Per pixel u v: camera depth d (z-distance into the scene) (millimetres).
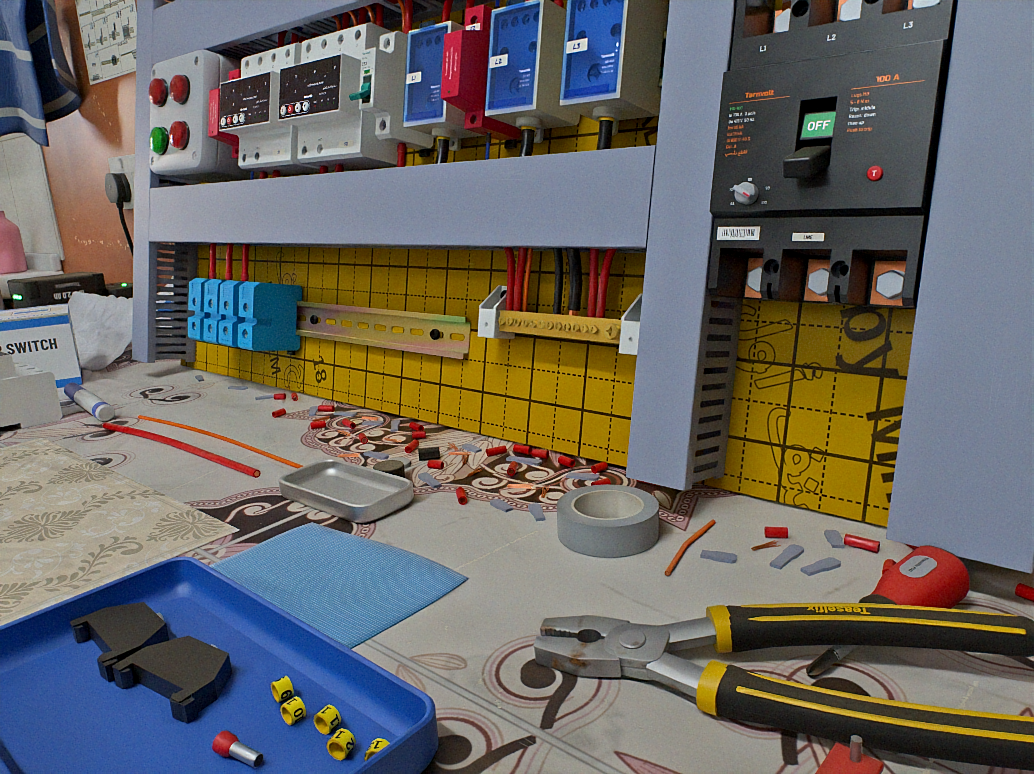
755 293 442
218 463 588
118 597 370
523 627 350
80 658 337
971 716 251
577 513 423
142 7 845
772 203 389
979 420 341
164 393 820
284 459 582
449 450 593
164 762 272
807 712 265
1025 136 325
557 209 487
